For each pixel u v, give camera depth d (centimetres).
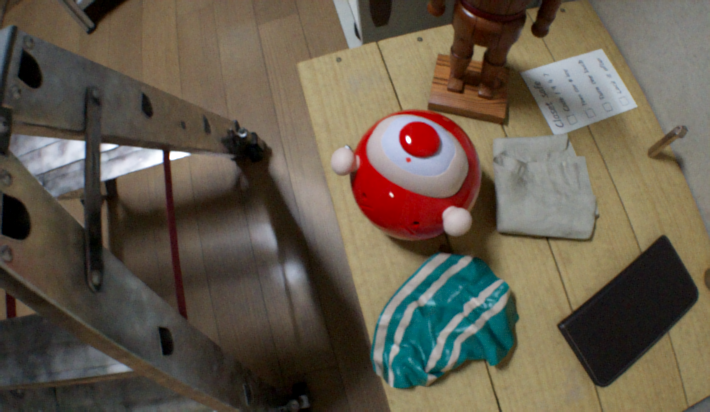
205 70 116.4
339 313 94.4
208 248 100.7
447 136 37.8
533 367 45.5
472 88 54.4
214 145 82.0
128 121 48.1
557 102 55.2
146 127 52.9
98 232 36.5
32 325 44.0
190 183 106.1
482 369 45.9
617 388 43.8
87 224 35.0
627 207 50.3
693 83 44.9
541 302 47.7
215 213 103.2
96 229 36.3
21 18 133.6
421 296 48.3
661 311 44.9
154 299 44.8
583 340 44.6
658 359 44.3
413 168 37.3
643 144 52.7
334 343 92.5
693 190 50.1
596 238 49.4
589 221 48.2
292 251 99.3
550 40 58.4
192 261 99.9
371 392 88.8
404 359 44.4
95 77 41.6
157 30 123.0
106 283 36.3
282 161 106.2
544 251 49.4
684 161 50.7
